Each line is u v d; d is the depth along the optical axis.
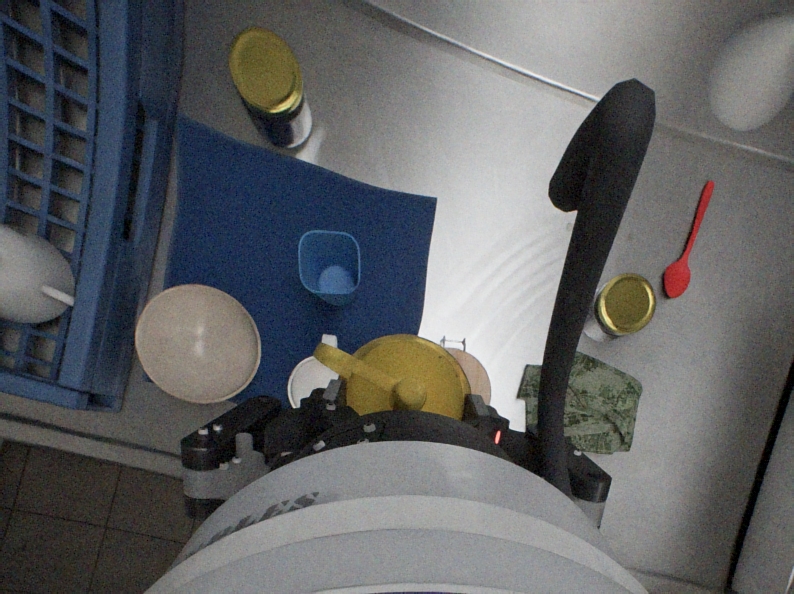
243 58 0.624
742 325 0.802
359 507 0.074
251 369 0.692
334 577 0.059
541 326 0.770
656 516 0.813
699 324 0.795
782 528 0.760
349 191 0.725
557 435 0.146
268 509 0.083
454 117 0.734
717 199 0.783
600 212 0.083
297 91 0.632
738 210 0.787
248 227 0.716
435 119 0.732
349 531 0.068
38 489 1.538
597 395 0.765
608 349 0.783
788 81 0.731
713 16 0.744
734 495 0.823
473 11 0.711
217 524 0.091
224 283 0.718
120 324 0.666
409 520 0.070
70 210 0.695
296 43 0.708
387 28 0.718
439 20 0.707
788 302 0.807
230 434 0.186
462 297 0.754
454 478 0.088
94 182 0.604
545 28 0.722
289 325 0.731
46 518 1.546
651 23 0.736
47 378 0.688
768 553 0.772
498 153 0.744
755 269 0.797
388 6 0.699
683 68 0.745
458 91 0.732
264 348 0.730
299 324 0.732
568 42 0.726
